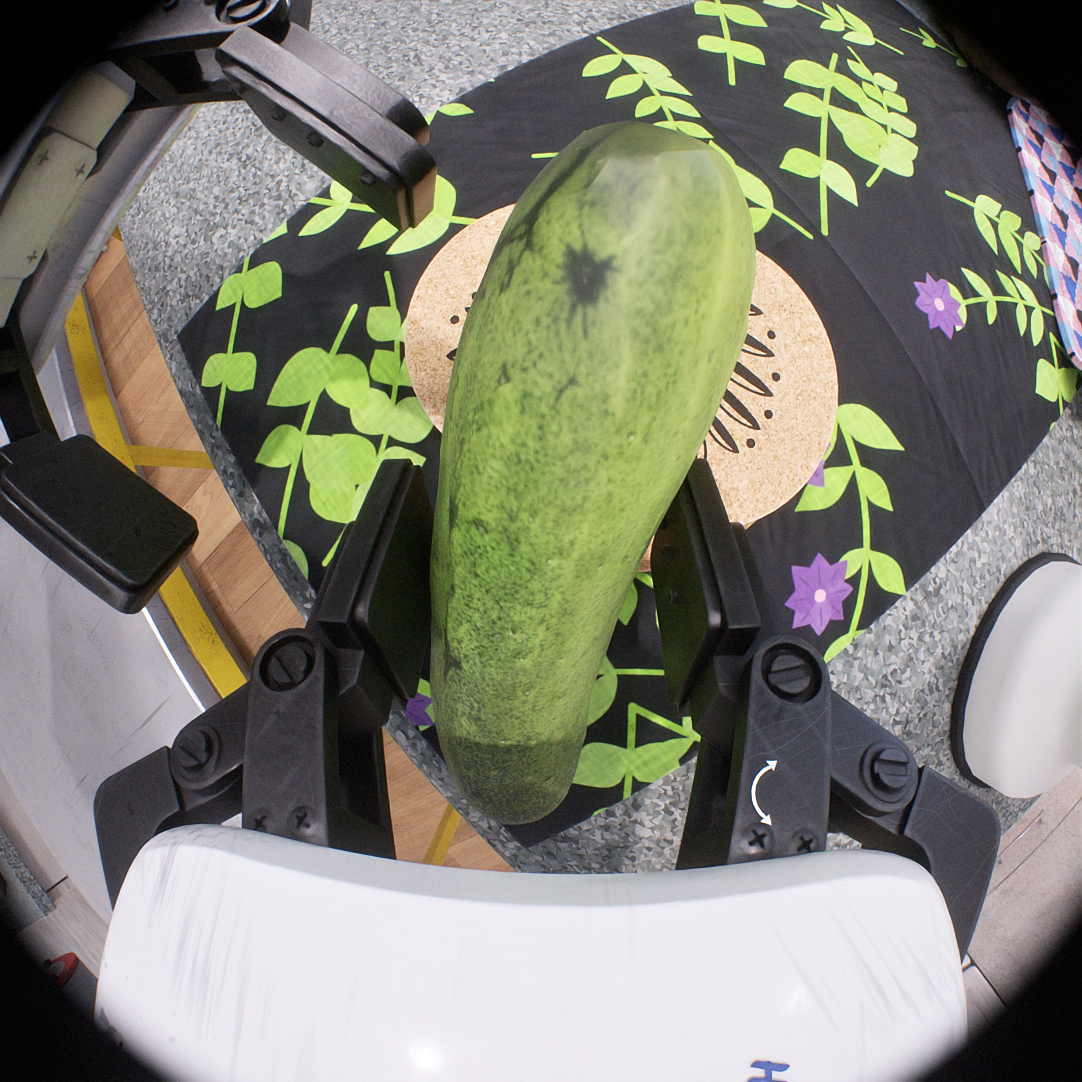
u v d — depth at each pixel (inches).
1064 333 4.98
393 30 5.83
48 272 2.11
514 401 2.35
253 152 6.31
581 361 2.14
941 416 5.76
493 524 2.73
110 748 7.79
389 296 6.34
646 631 6.47
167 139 2.13
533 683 3.38
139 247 6.69
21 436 2.34
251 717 2.06
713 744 2.72
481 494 2.69
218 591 46.66
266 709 2.10
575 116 5.81
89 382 8.13
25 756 8.60
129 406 46.03
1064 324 4.93
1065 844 19.85
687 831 2.43
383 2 5.73
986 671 5.55
